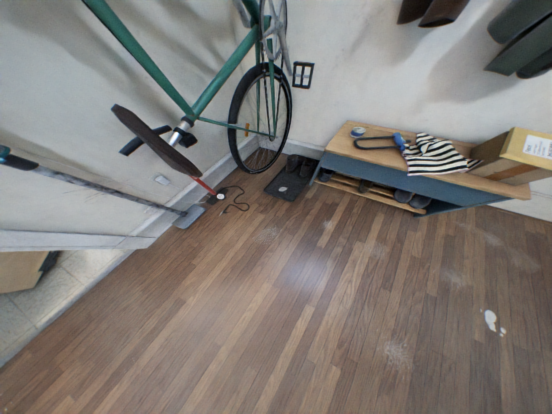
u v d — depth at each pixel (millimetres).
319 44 575
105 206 619
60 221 527
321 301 739
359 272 799
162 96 568
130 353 669
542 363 598
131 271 854
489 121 579
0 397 615
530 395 557
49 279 851
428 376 593
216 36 605
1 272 724
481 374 589
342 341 658
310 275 802
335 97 729
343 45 550
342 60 590
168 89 329
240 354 651
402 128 734
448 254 826
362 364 618
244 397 586
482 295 722
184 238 944
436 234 887
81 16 351
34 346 697
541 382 572
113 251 920
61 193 490
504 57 371
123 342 690
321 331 679
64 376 639
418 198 869
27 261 805
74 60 375
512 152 461
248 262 851
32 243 488
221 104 805
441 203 810
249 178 1185
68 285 829
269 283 790
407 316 693
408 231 904
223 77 416
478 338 644
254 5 375
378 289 754
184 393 598
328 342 659
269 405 572
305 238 909
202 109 418
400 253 840
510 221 908
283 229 946
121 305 768
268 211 1020
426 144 617
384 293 744
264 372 619
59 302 788
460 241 859
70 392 614
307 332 679
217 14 566
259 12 370
